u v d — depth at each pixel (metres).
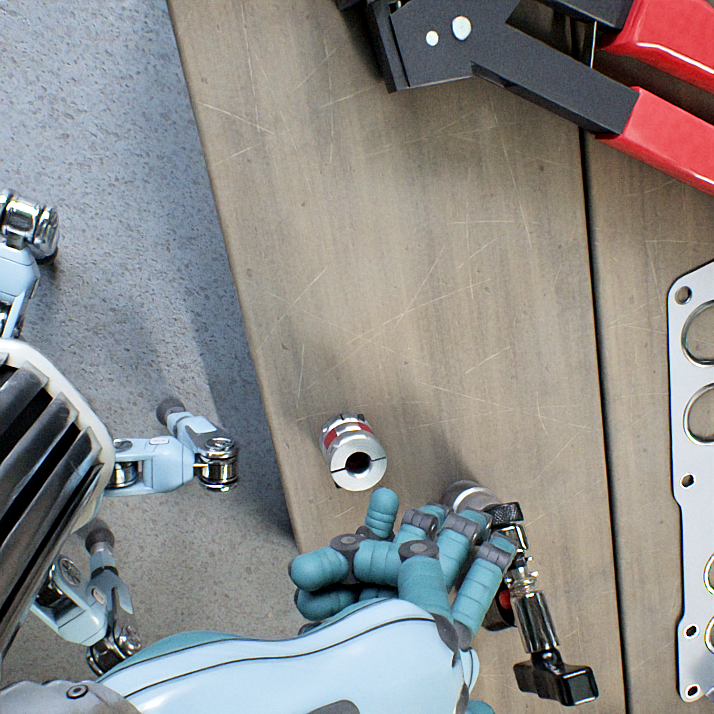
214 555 1.302
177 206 1.124
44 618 0.994
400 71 0.339
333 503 0.421
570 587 0.473
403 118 0.368
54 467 0.808
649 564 0.481
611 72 0.383
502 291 0.405
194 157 1.109
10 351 0.845
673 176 0.398
